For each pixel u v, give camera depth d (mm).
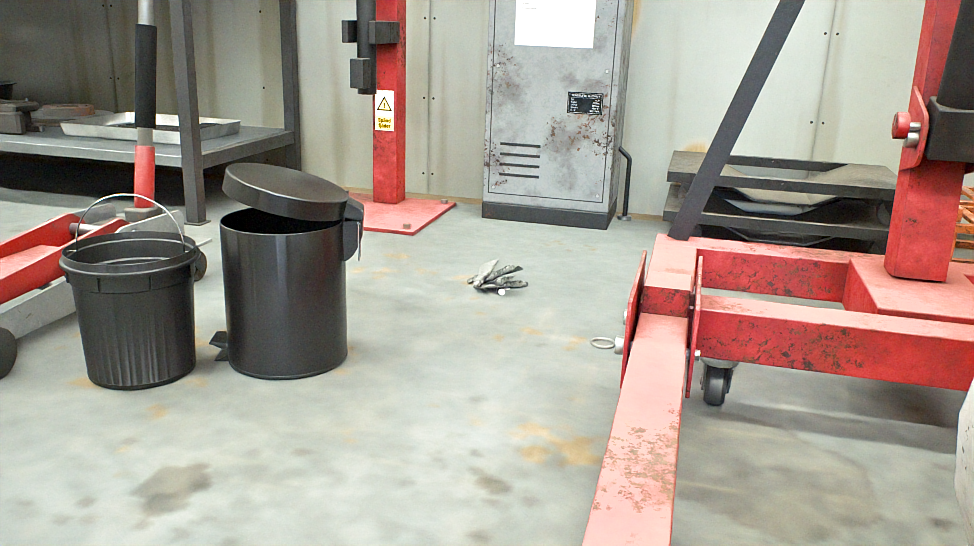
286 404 1267
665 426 880
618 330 1617
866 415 1300
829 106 2363
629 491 756
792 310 1228
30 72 3032
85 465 1081
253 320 1319
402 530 970
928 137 1260
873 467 1147
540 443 1179
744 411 1299
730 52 2389
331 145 2803
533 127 2342
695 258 1479
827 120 2375
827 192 2055
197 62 2843
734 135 1517
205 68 2842
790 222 2099
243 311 1323
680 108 2471
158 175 2901
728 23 2368
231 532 955
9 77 3062
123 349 1266
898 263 1354
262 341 1327
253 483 1054
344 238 1369
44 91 3040
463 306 1717
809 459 1162
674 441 849
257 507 1004
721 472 1120
